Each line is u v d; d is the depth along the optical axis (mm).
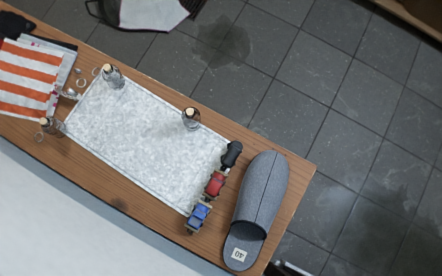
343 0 1984
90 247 376
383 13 1972
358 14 1968
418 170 1797
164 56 1908
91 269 303
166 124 898
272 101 1864
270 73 1893
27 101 899
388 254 1714
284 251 1720
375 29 1951
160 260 533
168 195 865
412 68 1908
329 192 1775
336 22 1955
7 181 439
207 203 845
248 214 797
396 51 1926
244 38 1931
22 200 394
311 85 1882
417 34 1950
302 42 1929
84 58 936
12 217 308
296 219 1750
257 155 864
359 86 1883
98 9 1964
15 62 913
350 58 1914
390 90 1881
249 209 803
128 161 880
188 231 853
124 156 882
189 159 882
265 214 800
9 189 405
